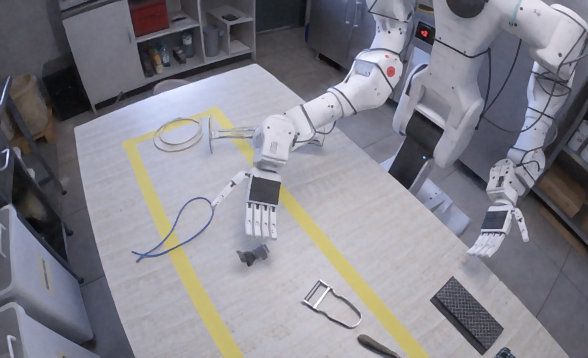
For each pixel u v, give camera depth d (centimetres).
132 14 198.2
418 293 70.1
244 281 70.6
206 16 276.5
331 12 239.9
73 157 191.3
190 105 115.7
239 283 70.1
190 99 118.5
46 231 133.8
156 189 87.2
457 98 71.4
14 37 173.4
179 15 243.1
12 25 165.7
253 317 64.9
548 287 141.8
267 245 77.5
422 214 86.4
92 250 146.1
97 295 130.0
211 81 128.1
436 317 65.8
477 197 186.9
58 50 210.0
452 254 77.7
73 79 202.9
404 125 91.9
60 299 93.8
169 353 57.6
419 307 67.6
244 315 65.0
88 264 140.3
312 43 279.8
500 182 71.9
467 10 54.9
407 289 70.8
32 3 167.1
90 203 81.9
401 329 64.0
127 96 239.4
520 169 69.7
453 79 69.4
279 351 60.1
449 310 66.0
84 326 103.7
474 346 60.0
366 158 100.7
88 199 82.8
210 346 59.7
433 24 168.2
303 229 81.3
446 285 69.8
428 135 85.7
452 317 65.2
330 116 78.6
